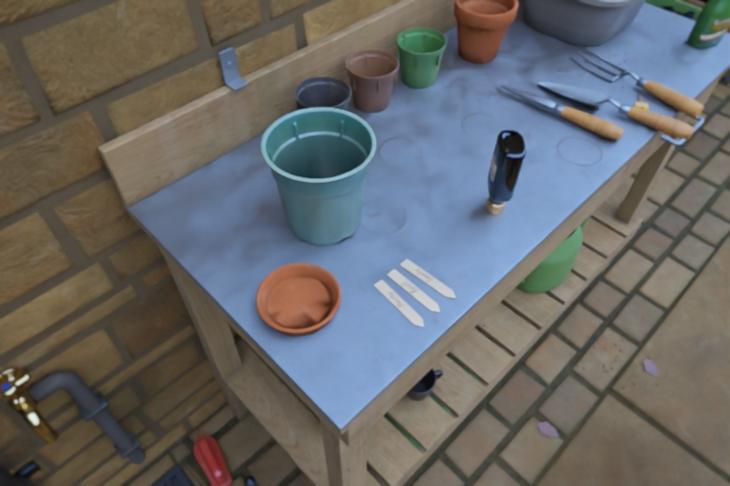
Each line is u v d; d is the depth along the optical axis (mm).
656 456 1494
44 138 773
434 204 922
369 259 844
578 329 1751
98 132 827
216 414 1563
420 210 913
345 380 713
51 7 687
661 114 1087
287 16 963
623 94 1131
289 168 866
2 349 920
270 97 1002
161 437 1437
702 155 2307
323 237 843
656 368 1658
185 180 956
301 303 781
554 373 1651
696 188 2178
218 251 853
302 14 985
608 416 1566
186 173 960
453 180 960
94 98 795
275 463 1475
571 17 1206
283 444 1249
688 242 1994
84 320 1016
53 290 929
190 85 896
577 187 951
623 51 1239
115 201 918
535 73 1179
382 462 1224
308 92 1015
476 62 1198
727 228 2040
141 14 773
